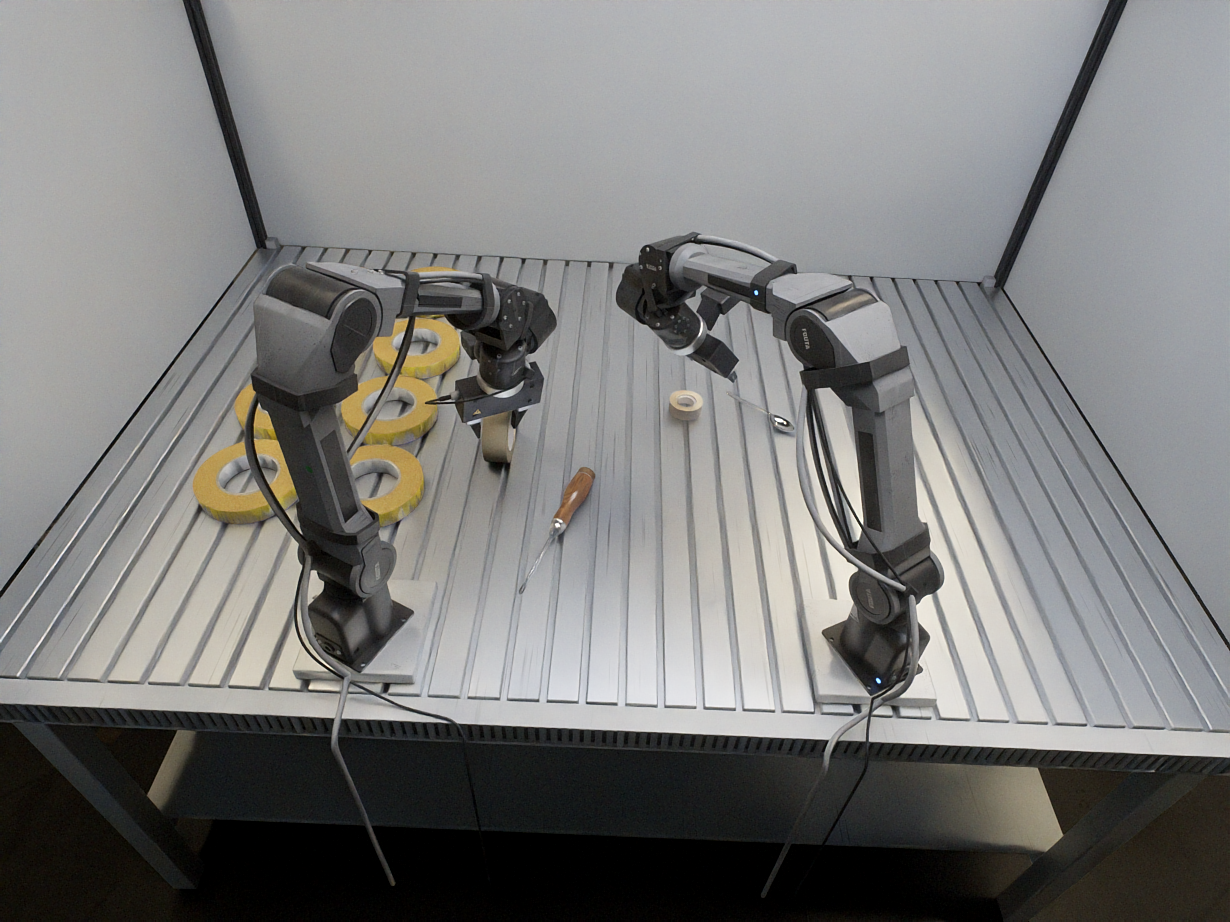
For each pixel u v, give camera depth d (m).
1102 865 1.485
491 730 0.877
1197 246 1.070
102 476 1.101
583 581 1.006
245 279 1.493
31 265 0.977
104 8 1.089
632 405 1.272
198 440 1.163
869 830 1.282
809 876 1.446
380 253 1.589
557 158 1.460
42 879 1.382
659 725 0.869
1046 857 1.265
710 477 1.157
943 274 1.606
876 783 1.340
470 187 1.502
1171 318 1.113
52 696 0.860
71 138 1.036
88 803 1.480
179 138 1.287
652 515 1.096
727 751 0.892
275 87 1.385
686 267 0.921
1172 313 1.111
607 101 1.388
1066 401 1.334
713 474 1.162
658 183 1.488
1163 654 0.977
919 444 1.234
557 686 0.895
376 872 1.416
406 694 0.880
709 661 0.928
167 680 0.878
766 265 1.601
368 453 1.123
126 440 1.156
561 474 1.147
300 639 0.809
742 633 0.959
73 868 1.398
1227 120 1.027
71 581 0.969
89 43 1.062
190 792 1.275
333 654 0.886
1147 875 1.475
